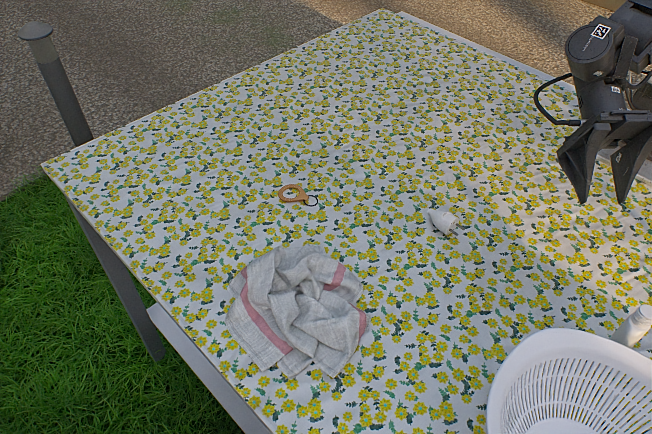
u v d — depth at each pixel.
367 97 1.171
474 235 0.883
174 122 1.098
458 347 0.734
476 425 0.657
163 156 1.020
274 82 1.210
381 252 0.854
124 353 1.620
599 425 0.636
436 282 0.813
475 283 0.812
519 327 0.758
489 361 0.719
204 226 0.891
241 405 1.275
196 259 0.840
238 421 1.247
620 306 0.785
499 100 1.168
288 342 0.720
